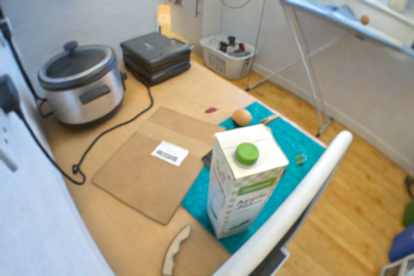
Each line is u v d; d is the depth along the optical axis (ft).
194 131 1.876
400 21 3.403
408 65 3.732
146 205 1.405
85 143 1.749
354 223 3.834
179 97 2.224
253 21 6.446
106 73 1.648
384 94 4.532
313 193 0.809
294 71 6.331
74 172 1.520
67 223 0.899
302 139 1.898
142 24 2.686
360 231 3.709
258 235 0.688
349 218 3.914
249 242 0.679
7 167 0.538
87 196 1.423
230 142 0.853
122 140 1.796
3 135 0.561
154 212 1.376
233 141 0.858
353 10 4.110
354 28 3.422
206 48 6.891
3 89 0.630
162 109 2.065
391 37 3.404
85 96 1.549
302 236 3.683
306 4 4.052
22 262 0.332
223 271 0.610
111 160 1.634
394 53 3.243
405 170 4.800
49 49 2.015
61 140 1.754
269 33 6.269
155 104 2.132
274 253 1.556
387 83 4.345
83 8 2.018
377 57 4.250
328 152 0.951
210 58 7.074
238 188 0.807
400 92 4.171
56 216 0.794
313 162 1.725
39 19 1.739
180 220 1.368
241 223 1.160
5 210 0.390
